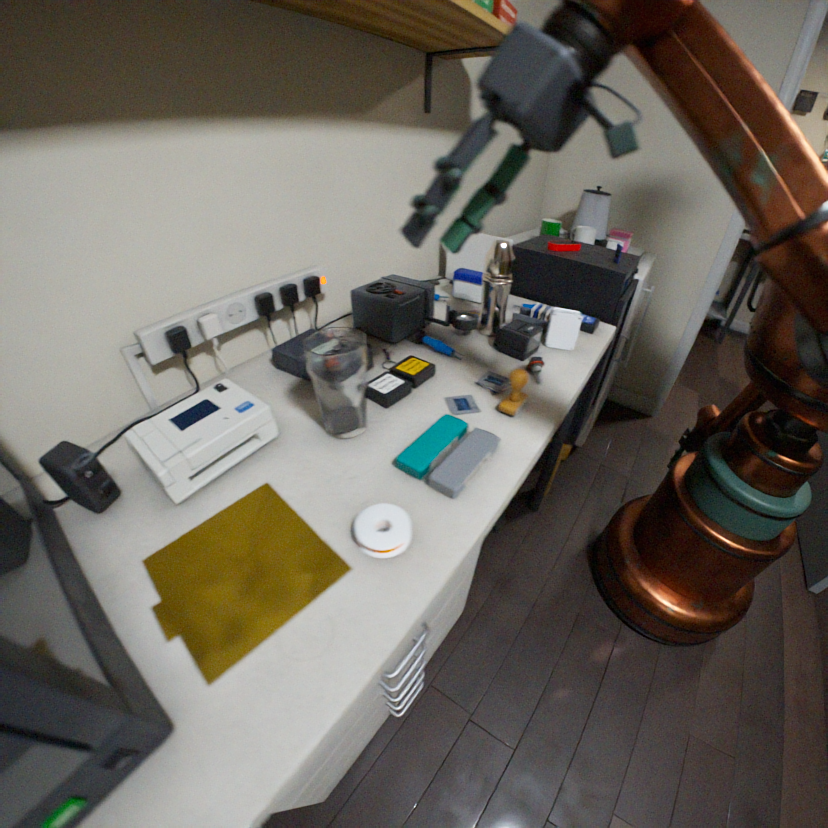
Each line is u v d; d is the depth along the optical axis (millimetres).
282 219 663
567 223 1668
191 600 347
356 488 483
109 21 318
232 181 549
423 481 497
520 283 1063
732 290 2870
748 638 989
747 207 239
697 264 1424
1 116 285
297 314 799
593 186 1506
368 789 724
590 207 1342
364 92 665
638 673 936
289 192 647
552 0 1019
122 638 307
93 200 402
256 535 417
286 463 513
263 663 308
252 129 532
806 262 219
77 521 407
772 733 774
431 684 927
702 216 1315
